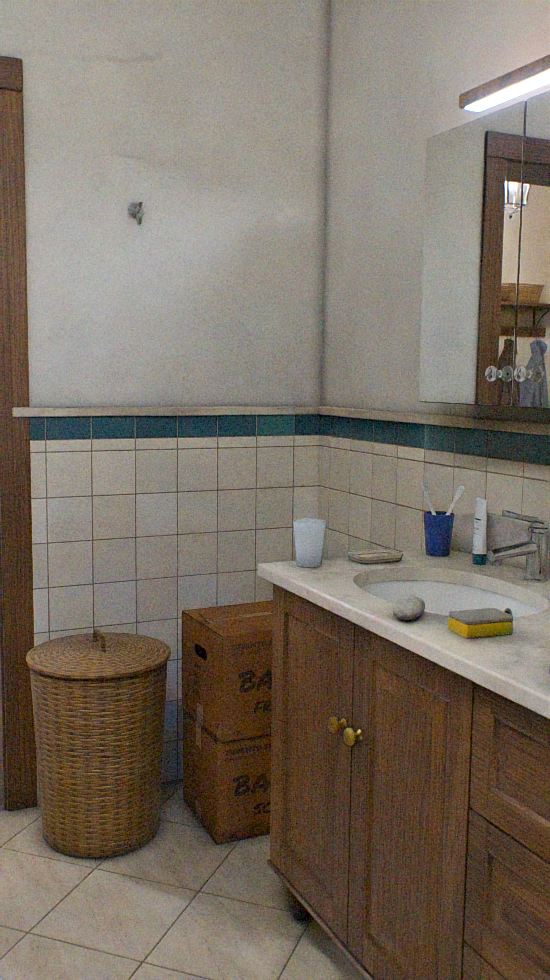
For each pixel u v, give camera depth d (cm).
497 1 214.7
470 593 206.4
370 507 274.3
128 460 275.1
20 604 265.7
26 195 254.9
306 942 210.7
